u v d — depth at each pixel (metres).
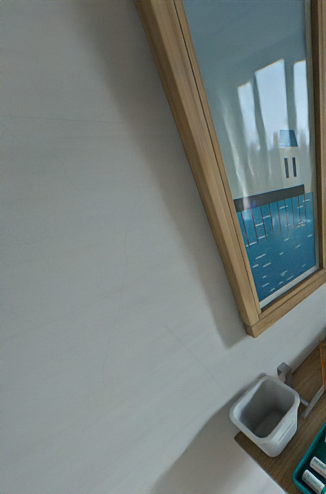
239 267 0.207
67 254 0.128
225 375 0.269
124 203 0.141
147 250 0.160
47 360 0.135
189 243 0.183
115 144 0.130
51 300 0.129
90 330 0.148
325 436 0.308
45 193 0.115
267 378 0.305
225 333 0.247
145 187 0.147
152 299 0.173
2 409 0.127
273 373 0.360
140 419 0.197
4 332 0.118
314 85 0.218
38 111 0.105
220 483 0.336
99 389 0.163
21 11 0.094
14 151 0.103
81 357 0.149
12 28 0.094
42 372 0.135
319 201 0.283
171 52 0.121
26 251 0.116
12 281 0.115
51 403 0.143
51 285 0.127
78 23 0.106
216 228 0.182
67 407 0.151
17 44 0.096
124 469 0.200
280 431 0.259
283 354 0.367
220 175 0.165
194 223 0.181
